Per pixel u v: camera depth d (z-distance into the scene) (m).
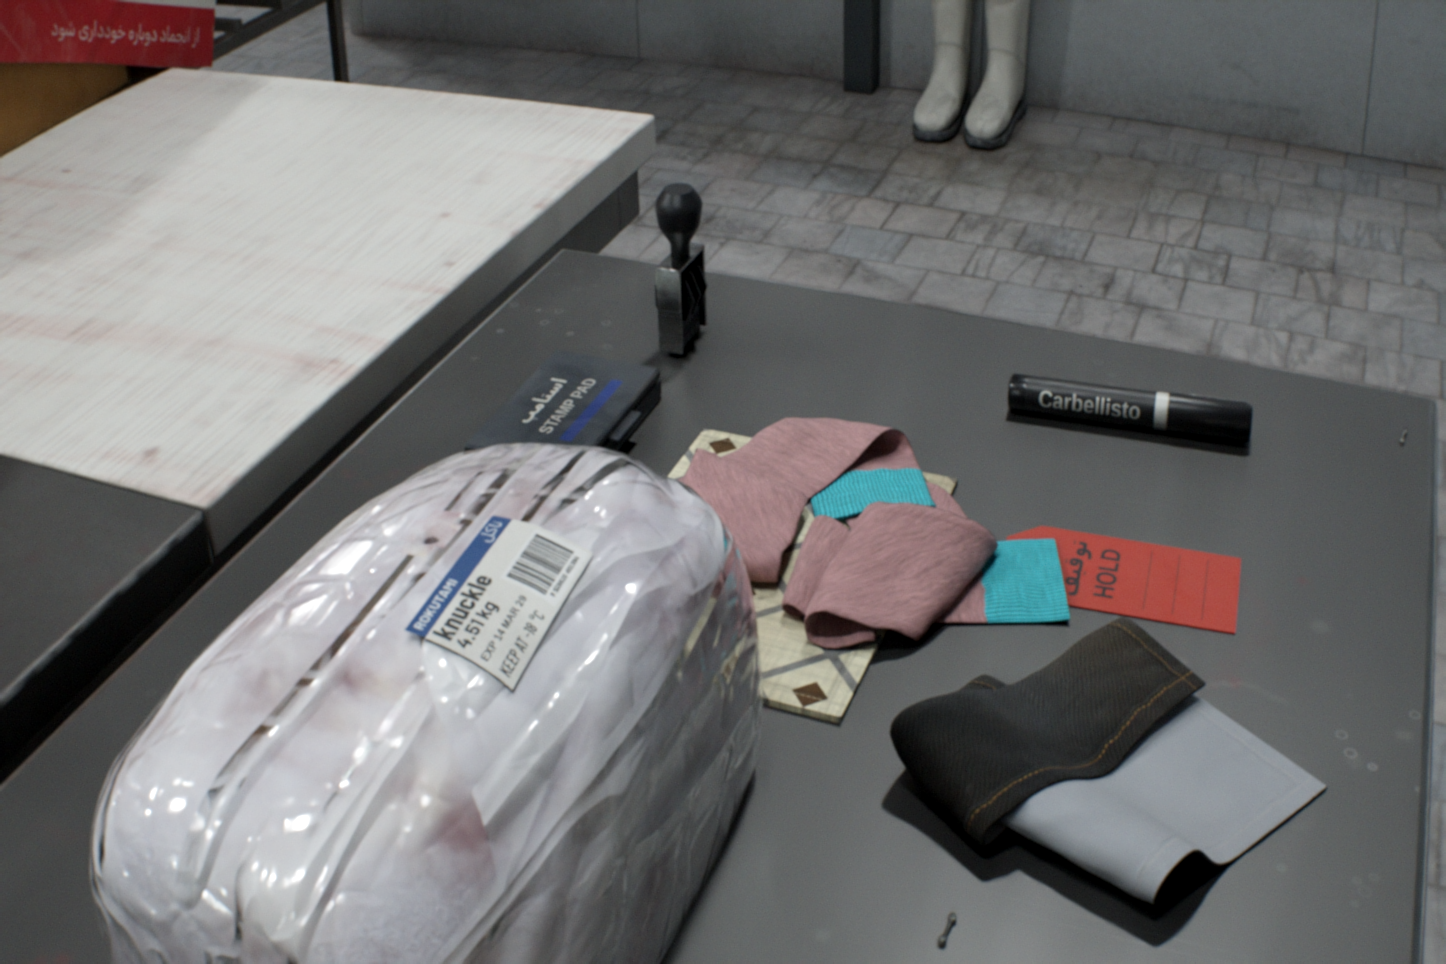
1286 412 0.915
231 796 0.469
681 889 0.600
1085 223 3.481
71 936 0.602
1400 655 0.728
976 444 0.893
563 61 4.493
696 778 0.598
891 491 0.839
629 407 0.901
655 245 3.427
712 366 0.974
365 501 0.860
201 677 0.511
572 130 1.318
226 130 1.360
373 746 0.485
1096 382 0.948
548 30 4.559
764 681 0.723
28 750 0.759
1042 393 0.907
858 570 0.756
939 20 3.925
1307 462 0.869
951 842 0.641
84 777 0.679
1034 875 0.624
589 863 0.522
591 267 1.096
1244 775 0.662
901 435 0.878
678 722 0.573
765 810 0.659
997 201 3.586
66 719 0.784
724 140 3.934
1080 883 0.620
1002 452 0.885
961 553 0.769
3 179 1.295
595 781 0.521
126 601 0.804
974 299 3.180
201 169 1.284
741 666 0.630
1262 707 0.702
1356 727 0.688
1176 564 0.792
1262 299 3.164
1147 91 3.973
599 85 4.308
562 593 0.537
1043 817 0.624
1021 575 0.781
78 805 0.664
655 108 4.140
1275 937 0.591
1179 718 0.692
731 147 3.893
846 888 0.622
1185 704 0.701
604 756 0.526
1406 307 3.131
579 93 4.259
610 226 1.311
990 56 3.918
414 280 1.088
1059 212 3.532
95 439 0.924
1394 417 0.908
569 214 1.223
